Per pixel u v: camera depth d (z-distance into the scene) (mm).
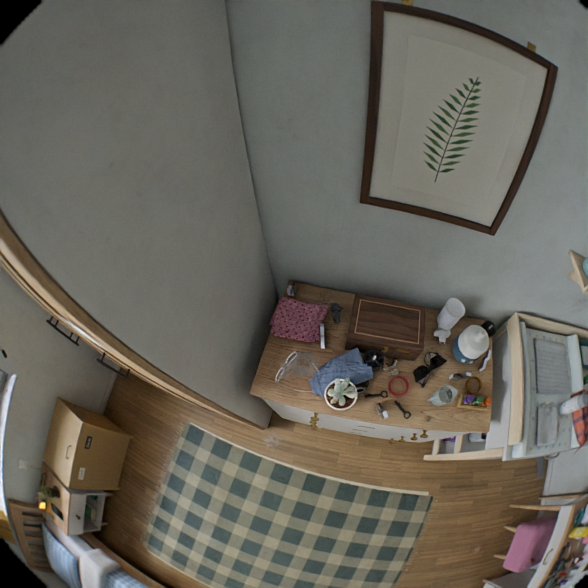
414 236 777
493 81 314
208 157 494
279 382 886
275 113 554
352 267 980
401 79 400
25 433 678
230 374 860
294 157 659
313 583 878
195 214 512
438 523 1081
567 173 386
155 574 757
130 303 373
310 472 1384
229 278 740
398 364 905
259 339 1113
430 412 798
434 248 790
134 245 359
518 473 1157
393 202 680
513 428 651
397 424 786
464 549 893
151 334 440
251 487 1317
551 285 710
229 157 576
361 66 406
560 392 685
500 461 1257
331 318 1017
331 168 663
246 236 793
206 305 639
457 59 310
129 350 382
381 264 925
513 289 807
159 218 405
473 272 816
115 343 345
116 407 1559
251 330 998
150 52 218
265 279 1048
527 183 481
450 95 390
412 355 865
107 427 1235
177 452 1418
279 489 1315
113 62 170
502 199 547
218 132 495
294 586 861
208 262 611
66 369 1170
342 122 541
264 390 871
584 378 677
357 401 841
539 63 206
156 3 150
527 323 875
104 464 1086
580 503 396
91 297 284
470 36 249
